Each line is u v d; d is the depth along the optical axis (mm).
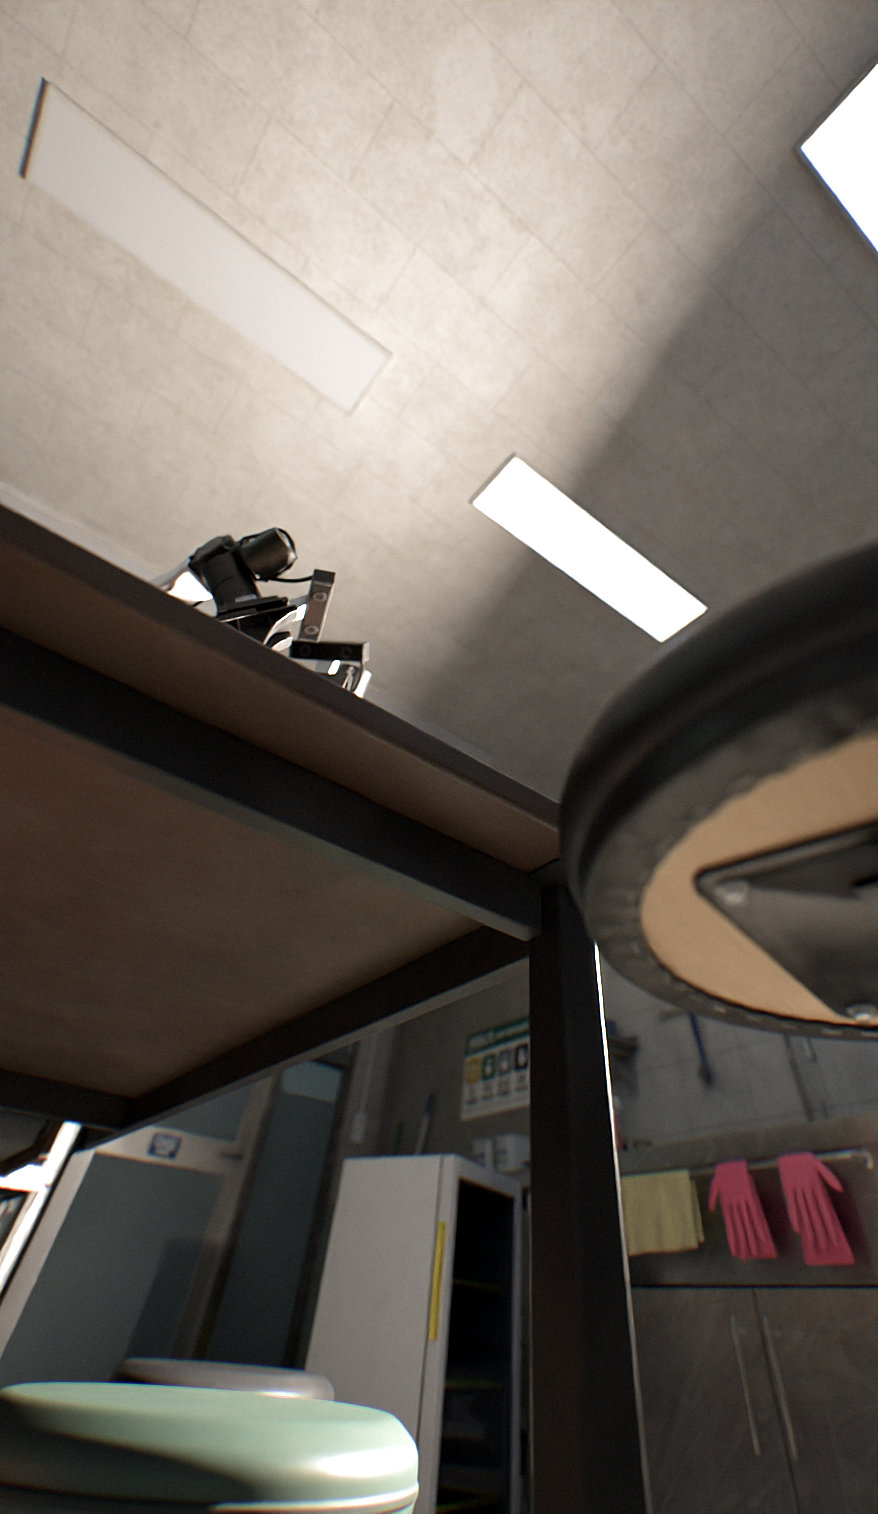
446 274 2007
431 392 2258
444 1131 3161
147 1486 296
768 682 175
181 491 2586
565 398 2244
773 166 1780
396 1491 348
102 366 2265
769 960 269
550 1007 396
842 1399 1190
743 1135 1572
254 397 2308
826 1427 1186
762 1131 1543
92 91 1759
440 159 1814
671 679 198
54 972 647
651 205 1857
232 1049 788
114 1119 959
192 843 458
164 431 2416
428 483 2496
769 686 174
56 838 464
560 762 3616
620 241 1921
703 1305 1445
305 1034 656
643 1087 2445
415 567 2769
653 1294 1537
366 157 1821
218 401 2326
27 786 421
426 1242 1605
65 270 2064
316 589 730
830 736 170
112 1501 291
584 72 1673
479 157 1805
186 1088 837
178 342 2194
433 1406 1368
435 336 2132
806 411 2225
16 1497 295
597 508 2526
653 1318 1509
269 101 1751
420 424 2339
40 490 2622
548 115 1736
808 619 172
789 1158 1426
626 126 1741
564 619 2915
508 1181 1897
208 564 732
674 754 190
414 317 2096
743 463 2366
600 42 1634
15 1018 756
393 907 506
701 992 292
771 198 1829
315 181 1866
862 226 1839
